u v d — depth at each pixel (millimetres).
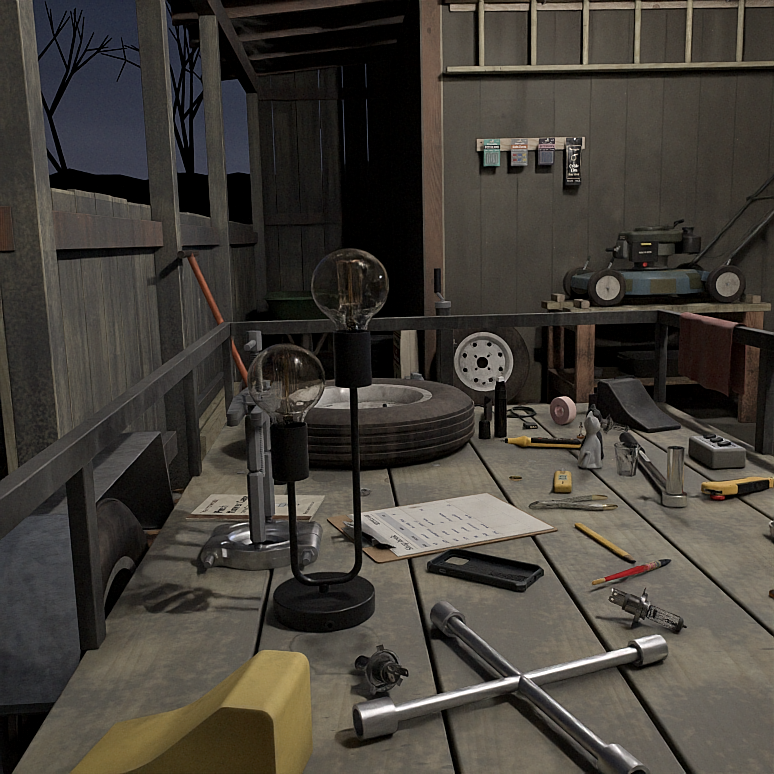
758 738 803
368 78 7053
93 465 1346
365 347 1035
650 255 4281
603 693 887
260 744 691
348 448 1733
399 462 1769
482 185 4740
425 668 945
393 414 1756
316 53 6380
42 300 1754
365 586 1106
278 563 1245
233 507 1523
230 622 1073
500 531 1364
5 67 1675
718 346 1988
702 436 1804
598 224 4815
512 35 4615
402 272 6369
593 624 1047
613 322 2364
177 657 986
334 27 5755
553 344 4756
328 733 826
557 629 1033
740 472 1682
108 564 1302
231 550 1245
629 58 4671
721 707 856
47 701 1057
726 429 4184
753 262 4904
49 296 1771
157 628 1062
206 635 1039
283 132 7085
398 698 885
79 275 2281
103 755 768
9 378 1778
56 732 842
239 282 5973
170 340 3271
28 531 1101
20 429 1797
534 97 4677
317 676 934
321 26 5749
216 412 3963
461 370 4759
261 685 722
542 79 4663
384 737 817
